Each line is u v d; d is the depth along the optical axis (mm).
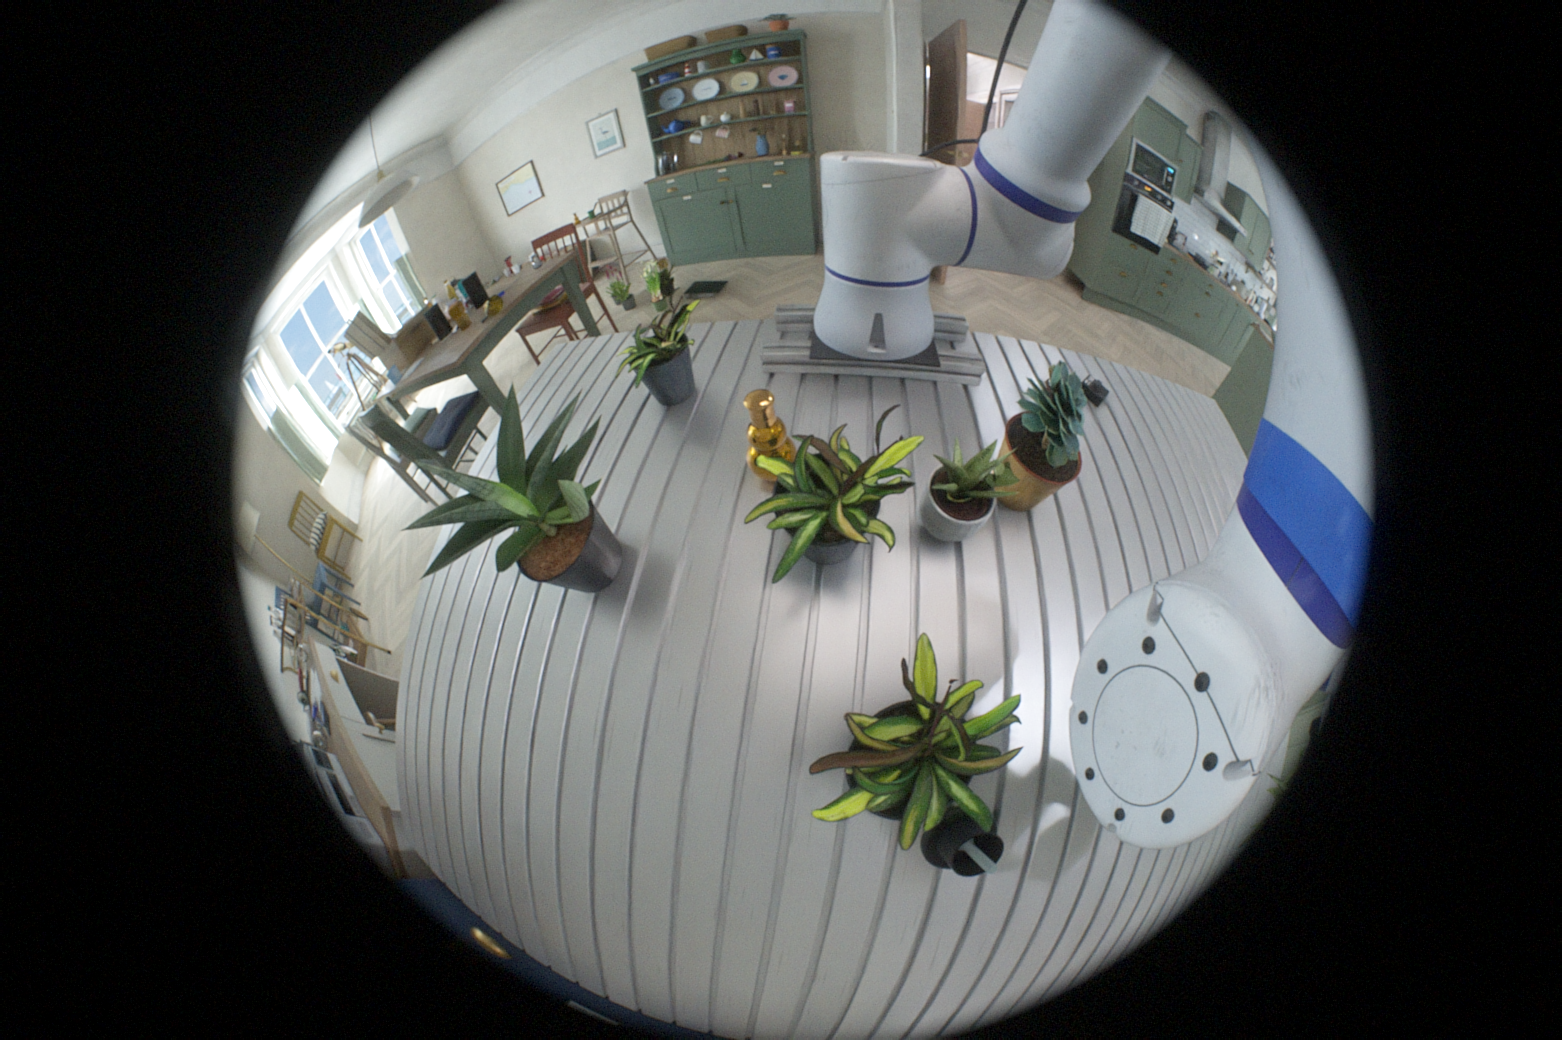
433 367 841
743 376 555
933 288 2108
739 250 2493
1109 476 403
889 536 270
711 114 1663
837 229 363
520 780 224
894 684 299
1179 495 368
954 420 475
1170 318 1815
